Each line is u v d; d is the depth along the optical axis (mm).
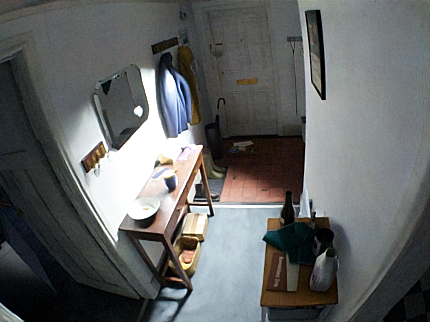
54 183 1092
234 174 3103
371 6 370
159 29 2005
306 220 1007
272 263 858
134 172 1681
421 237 290
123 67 1516
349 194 747
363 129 592
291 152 3299
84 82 1156
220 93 3554
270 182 2850
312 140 1617
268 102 3482
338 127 881
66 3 884
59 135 986
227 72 3355
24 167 1076
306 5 1121
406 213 317
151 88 1921
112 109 1404
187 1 2642
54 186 1098
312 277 699
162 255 2003
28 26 705
